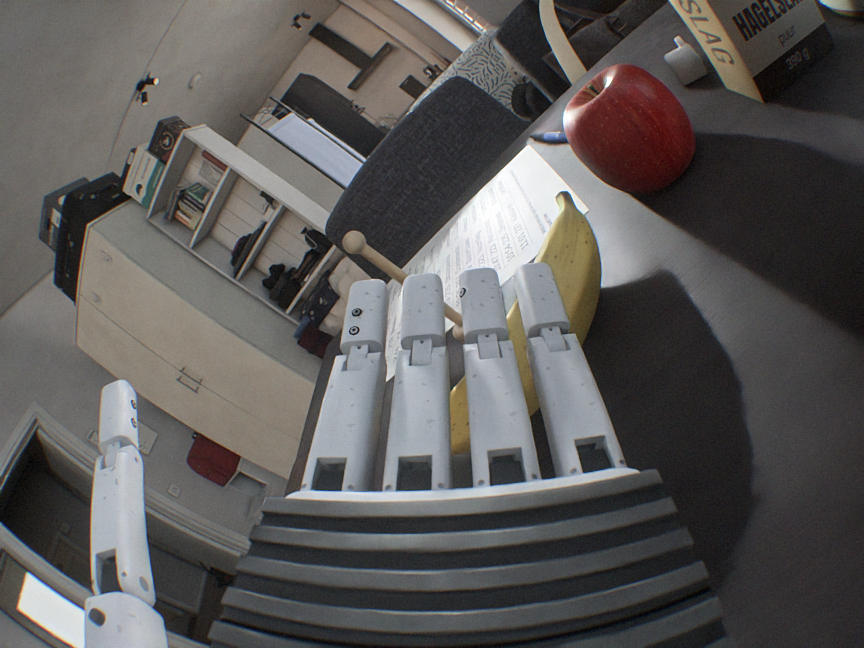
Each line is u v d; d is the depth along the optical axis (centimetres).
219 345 173.5
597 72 35.5
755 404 8.7
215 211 180.1
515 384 9.5
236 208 188.9
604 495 5.3
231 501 234.3
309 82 343.3
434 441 8.4
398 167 63.6
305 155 220.4
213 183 163.8
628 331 15.1
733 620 5.2
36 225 153.8
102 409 8.8
